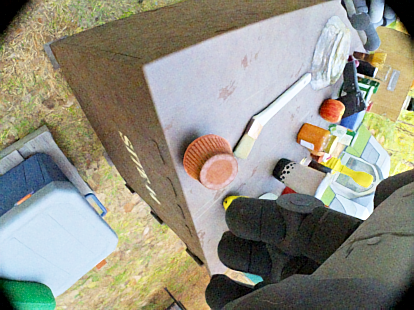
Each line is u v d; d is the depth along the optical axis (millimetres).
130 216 1490
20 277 589
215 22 406
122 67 289
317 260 92
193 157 277
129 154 598
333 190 7523
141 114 339
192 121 295
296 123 587
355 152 8292
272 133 501
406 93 1036
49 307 587
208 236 505
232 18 419
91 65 395
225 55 282
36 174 661
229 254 127
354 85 655
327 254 85
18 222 523
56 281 705
